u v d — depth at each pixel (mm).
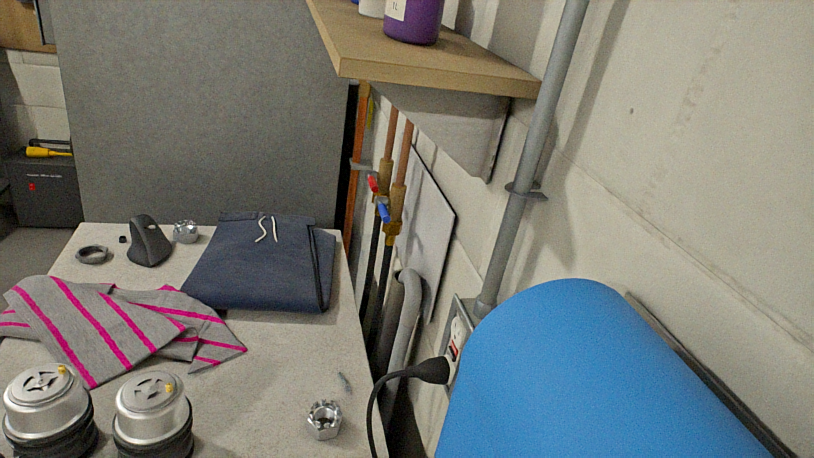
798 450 251
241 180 1316
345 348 881
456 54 539
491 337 279
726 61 298
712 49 309
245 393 762
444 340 594
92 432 641
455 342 556
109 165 1220
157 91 1161
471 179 664
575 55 446
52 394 571
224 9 1107
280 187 1350
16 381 578
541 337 257
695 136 318
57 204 2455
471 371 287
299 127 1279
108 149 1201
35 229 2487
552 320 262
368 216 1319
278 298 908
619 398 217
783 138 264
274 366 818
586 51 431
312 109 1263
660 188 346
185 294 876
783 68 266
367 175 933
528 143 450
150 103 1170
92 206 1262
